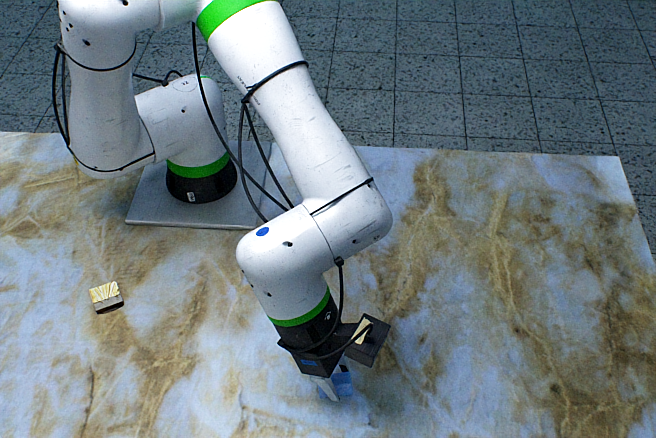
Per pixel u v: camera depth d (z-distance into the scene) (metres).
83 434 1.157
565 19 3.580
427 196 1.542
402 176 1.587
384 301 1.344
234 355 1.261
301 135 1.011
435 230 1.472
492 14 3.615
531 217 1.497
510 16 3.601
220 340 1.283
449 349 1.269
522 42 3.433
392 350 1.268
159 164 1.597
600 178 1.581
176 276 1.387
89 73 1.053
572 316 1.319
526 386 1.217
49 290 1.363
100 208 1.518
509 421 1.172
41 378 1.229
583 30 3.508
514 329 1.299
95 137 1.210
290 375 1.233
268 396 1.204
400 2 3.700
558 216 1.499
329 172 1.002
